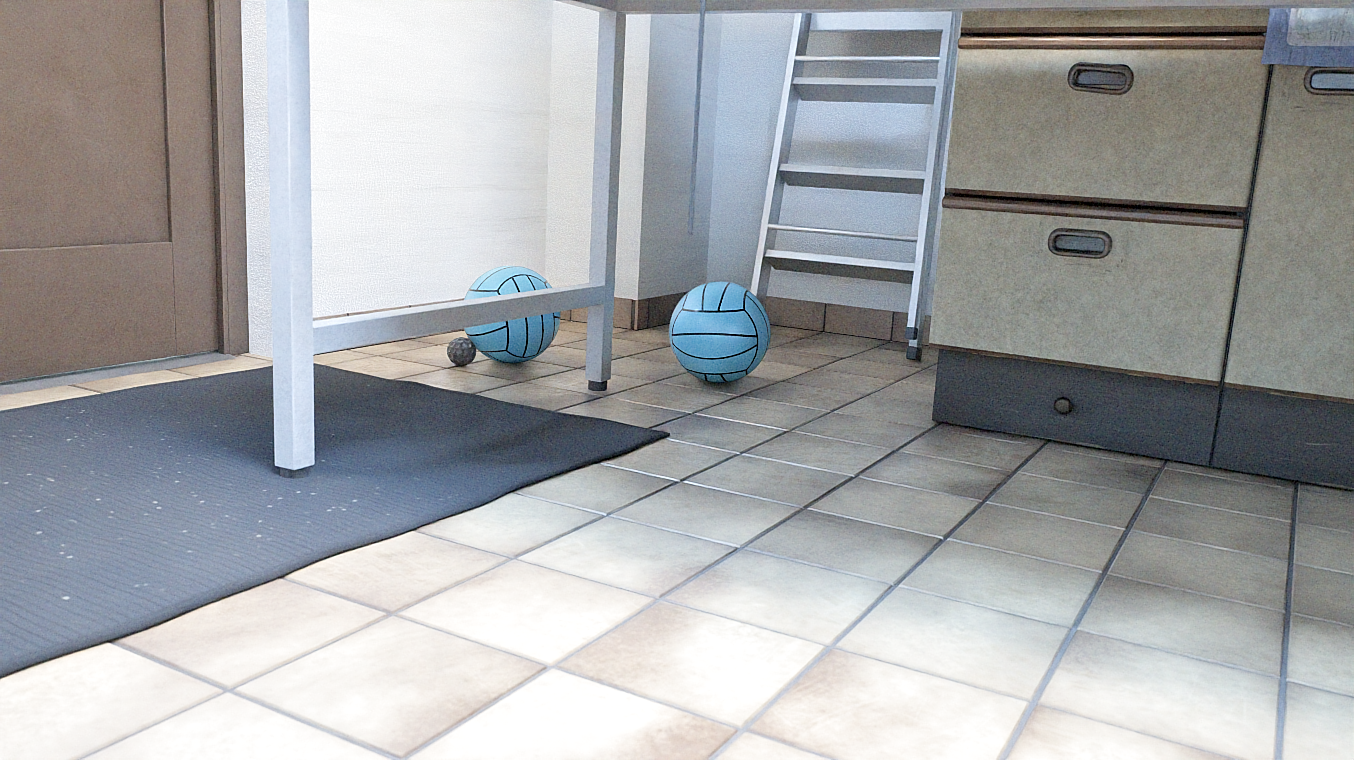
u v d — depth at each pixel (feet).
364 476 5.228
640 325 10.059
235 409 6.346
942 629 3.910
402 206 8.697
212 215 7.701
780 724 3.192
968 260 6.575
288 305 4.961
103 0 6.844
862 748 3.086
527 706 3.214
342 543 4.356
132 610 3.656
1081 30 6.096
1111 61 6.033
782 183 9.830
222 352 7.884
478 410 6.637
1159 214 6.011
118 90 7.013
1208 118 5.843
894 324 10.180
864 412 7.248
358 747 2.951
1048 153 6.264
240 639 3.535
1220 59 5.775
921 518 5.132
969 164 6.489
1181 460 6.338
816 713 3.266
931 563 4.555
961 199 6.530
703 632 3.777
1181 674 3.657
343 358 8.064
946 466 6.047
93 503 4.655
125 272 7.195
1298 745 3.235
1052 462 6.253
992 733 3.207
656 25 9.606
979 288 6.568
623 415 6.804
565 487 5.301
